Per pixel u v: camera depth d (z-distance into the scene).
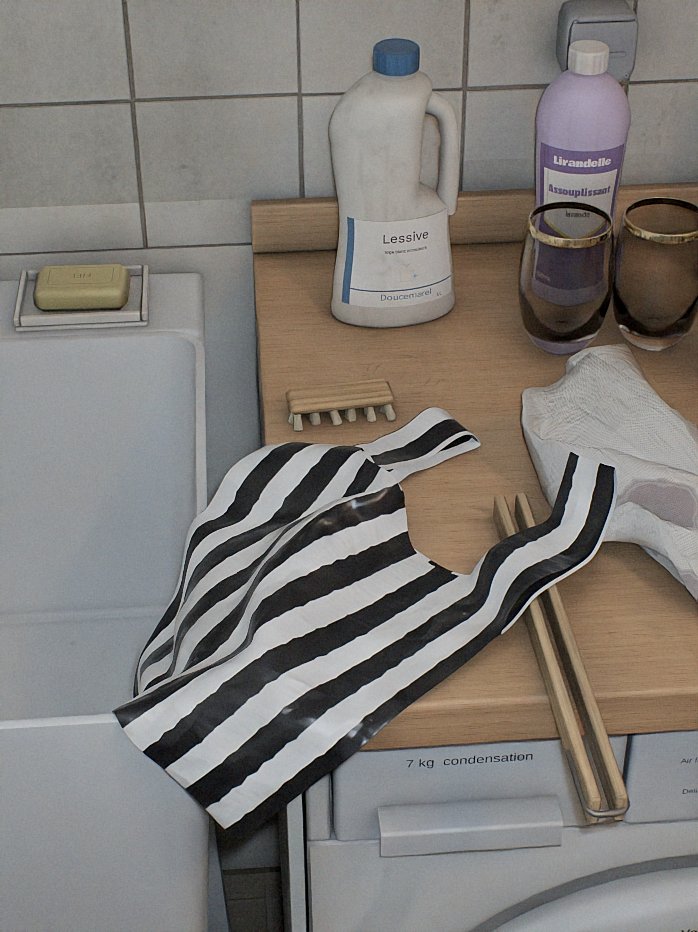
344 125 1.312
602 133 1.334
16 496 1.528
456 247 1.536
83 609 1.607
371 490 1.146
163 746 1.054
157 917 1.199
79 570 1.581
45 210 1.503
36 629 1.592
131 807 1.116
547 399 1.230
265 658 1.052
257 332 1.463
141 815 1.122
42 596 1.594
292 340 1.402
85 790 1.100
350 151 1.322
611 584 1.137
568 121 1.330
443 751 1.125
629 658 1.076
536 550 1.127
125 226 1.519
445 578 1.139
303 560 1.107
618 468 1.140
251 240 1.539
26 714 1.498
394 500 1.148
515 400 1.325
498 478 1.239
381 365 1.369
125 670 1.545
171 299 1.499
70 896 1.174
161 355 1.459
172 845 1.148
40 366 1.455
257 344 1.523
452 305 1.436
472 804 1.155
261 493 1.205
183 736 1.050
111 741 1.071
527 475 1.242
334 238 1.524
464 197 1.512
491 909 1.240
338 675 1.060
